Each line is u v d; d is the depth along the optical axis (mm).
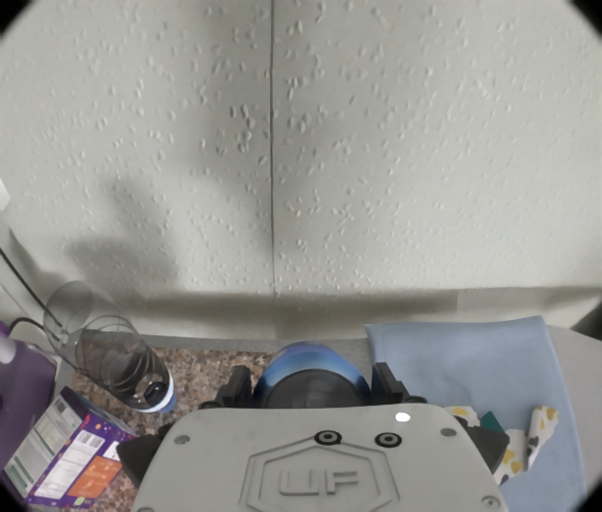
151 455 105
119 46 199
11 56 170
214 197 335
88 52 196
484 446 102
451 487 63
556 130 260
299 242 392
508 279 471
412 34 207
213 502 62
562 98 229
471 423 326
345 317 531
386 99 255
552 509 236
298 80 242
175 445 86
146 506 58
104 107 241
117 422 277
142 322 538
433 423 95
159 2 176
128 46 201
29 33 160
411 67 230
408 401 137
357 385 164
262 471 76
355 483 70
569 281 492
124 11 175
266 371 174
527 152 287
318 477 74
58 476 182
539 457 293
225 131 277
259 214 356
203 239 383
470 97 247
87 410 210
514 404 347
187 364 377
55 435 189
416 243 399
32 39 166
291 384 161
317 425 99
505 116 257
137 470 94
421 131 279
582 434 301
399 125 275
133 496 262
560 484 258
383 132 281
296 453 85
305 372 162
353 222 369
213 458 81
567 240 399
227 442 89
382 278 453
